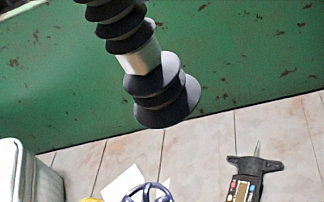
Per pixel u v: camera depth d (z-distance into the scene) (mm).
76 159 623
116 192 522
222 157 472
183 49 451
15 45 482
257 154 454
